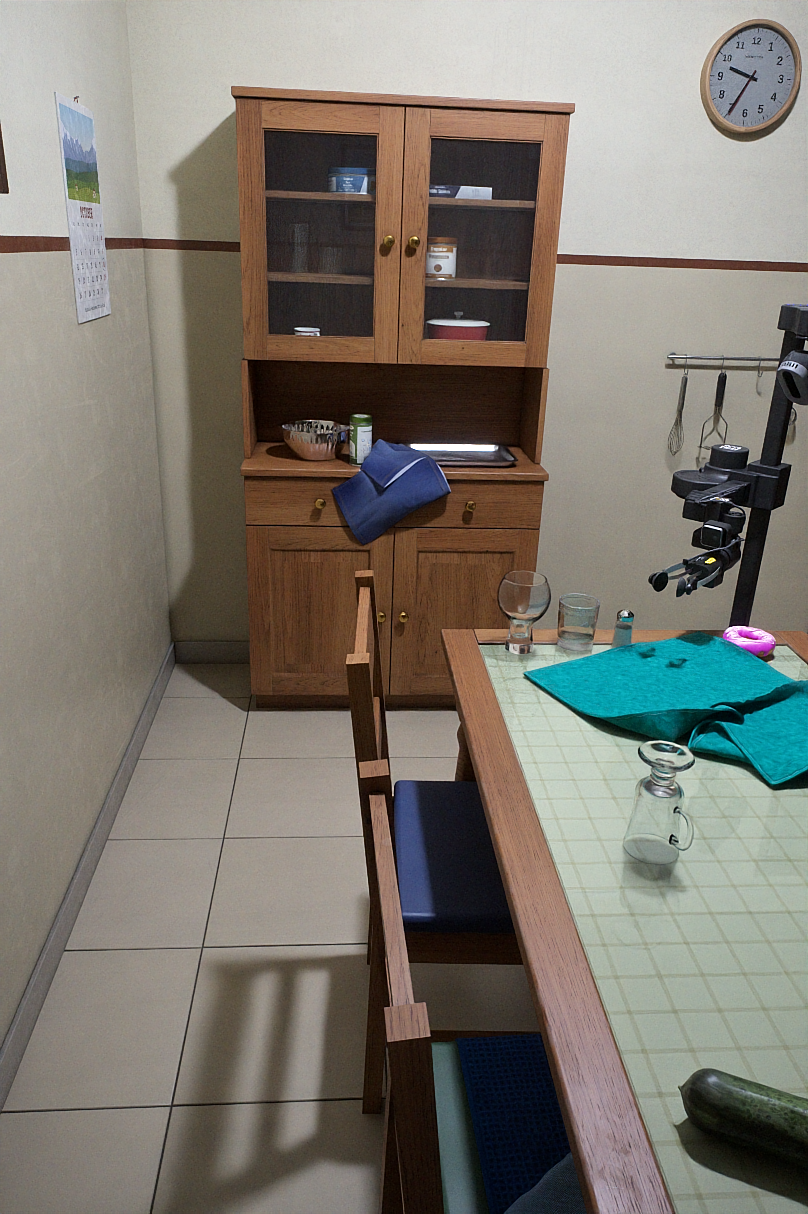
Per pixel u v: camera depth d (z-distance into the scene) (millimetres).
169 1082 1713
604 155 2827
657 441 3193
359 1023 1856
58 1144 1590
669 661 1773
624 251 2940
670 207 2899
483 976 1987
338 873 2293
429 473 2731
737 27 2679
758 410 3175
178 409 3036
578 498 3254
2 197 1648
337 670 2994
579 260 2941
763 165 2870
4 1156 1566
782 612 3489
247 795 2600
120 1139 1602
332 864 2325
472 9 2653
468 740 1489
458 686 1648
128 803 2544
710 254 2962
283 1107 1671
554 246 2637
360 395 3033
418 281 2649
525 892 1127
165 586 3230
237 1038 1811
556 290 2972
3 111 1652
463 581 2896
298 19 2633
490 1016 1885
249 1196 1515
